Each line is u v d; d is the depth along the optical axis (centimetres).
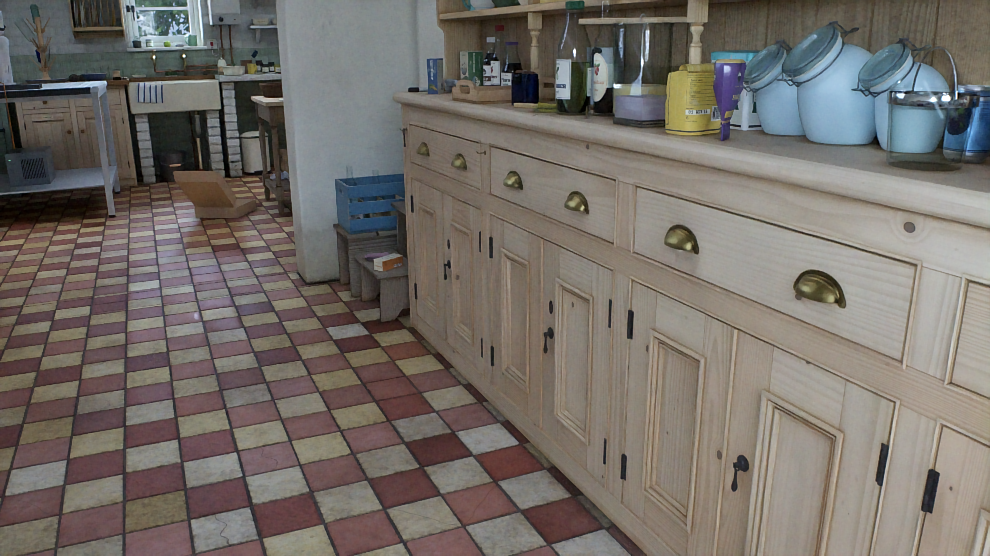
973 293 96.8
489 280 242.9
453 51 297.7
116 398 260.7
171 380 275.6
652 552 175.7
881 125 127.2
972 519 100.5
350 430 238.6
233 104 683.3
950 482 103.1
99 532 187.4
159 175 724.9
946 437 102.9
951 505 103.3
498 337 242.2
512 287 230.3
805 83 135.2
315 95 361.4
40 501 200.2
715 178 139.8
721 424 147.3
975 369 97.8
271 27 710.9
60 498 201.8
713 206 140.9
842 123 133.4
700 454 154.6
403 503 200.4
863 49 133.0
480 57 287.7
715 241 142.1
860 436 116.7
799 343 126.0
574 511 195.8
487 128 229.0
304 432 237.3
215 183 508.3
